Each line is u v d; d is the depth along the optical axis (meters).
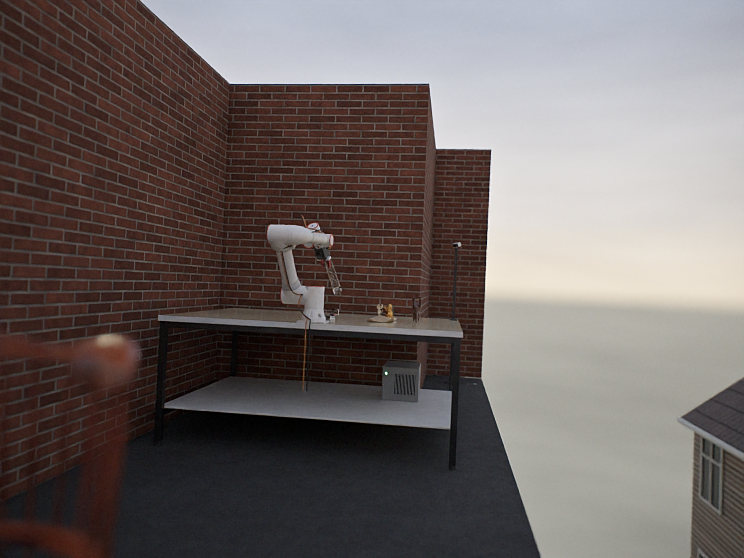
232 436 3.850
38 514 2.516
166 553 2.208
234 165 4.949
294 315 4.170
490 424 4.524
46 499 2.681
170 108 3.964
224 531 2.415
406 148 4.750
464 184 6.889
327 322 3.561
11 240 2.602
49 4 2.783
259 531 2.429
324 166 4.841
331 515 2.625
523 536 2.501
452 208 6.903
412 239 4.730
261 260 4.902
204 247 4.592
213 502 2.718
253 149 4.928
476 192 6.868
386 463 3.418
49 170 2.822
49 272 2.851
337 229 4.817
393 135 4.766
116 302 3.425
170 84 3.951
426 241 5.507
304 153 4.867
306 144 4.865
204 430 3.970
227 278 4.940
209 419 4.280
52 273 2.872
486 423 4.551
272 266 4.888
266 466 3.267
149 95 3.691
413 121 4.746
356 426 4.263
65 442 1.065
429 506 2.786
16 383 2.671
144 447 3.529
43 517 2.487
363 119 4.803
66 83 2.919
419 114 4.740
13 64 2.576
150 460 3.289
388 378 4.094
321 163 4.845
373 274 4.769
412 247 4.729
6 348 1.070
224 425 4.126
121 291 3.471
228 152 4.958
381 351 4.749
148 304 3.785
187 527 2.440
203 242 4.570
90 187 3.138
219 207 4.850
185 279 4.290
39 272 2.783
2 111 2.524
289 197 4.878
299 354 4.843
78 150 3.028
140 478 2.996
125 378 0.872
